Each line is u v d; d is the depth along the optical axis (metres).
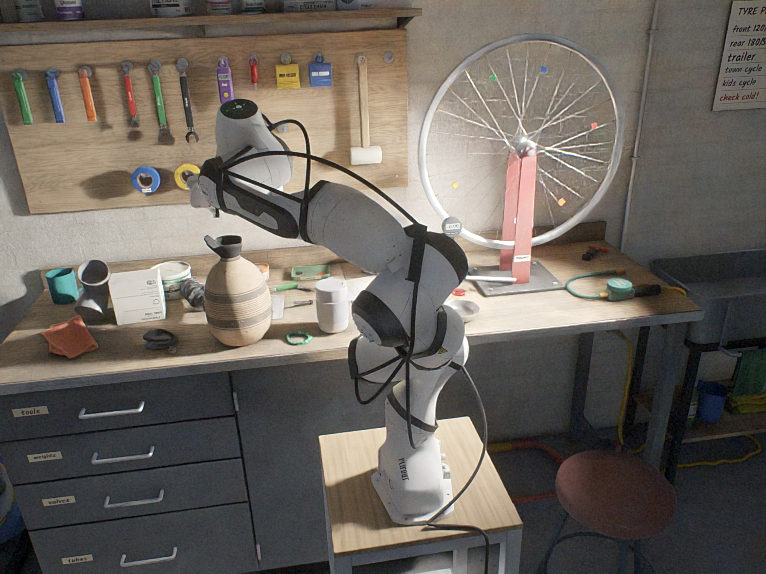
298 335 1.747
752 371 2.161
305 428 1.787
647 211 2.354
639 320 1.789
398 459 1.375
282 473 1.840
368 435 1.615
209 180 1.113
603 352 2.593
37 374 1.602
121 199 2.019
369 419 1.808
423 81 2.033
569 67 2.087
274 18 1.672
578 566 2.094
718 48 2.139
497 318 1.801
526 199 1.868
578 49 1.758
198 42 1.866
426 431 1.368
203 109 1.946
